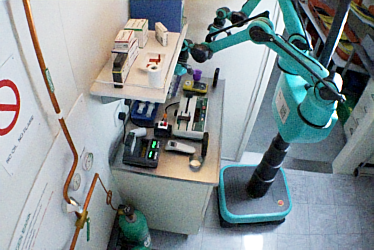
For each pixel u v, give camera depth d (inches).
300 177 90.89
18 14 16.92
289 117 47.30
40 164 24.97
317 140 48.03
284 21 44.69
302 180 90.03
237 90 71.10
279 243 74.19
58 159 28.45
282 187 77.23
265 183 68.04
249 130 81.41
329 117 39.15
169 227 69.87
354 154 82.77
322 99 37.39
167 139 54.56
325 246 72.46
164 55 40.56
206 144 48.88
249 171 80.84
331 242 73.24
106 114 44.08
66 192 28.55
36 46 18.88
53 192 27.66
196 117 55.57
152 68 34.76
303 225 78.13
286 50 35.12
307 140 47.97
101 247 48.28
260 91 69.42
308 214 80.82
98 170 42.71
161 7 43.15
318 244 73.16
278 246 73.52
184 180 49.04
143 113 58.89
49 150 26.41
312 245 73.08
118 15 40.47
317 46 132.64
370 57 87.31
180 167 50.28
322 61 41.29
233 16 50.11
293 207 82.75
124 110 52.76
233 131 83.53
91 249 42.46
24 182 22.03
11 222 19.62
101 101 40.81
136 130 53.43
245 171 80.80
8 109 18.45
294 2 39.34
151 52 40.49
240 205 73.03
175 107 60.75
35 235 23.48
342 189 87.27
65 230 31.18
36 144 23.86
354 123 93.13
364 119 74.11
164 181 50.58
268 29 36.52
